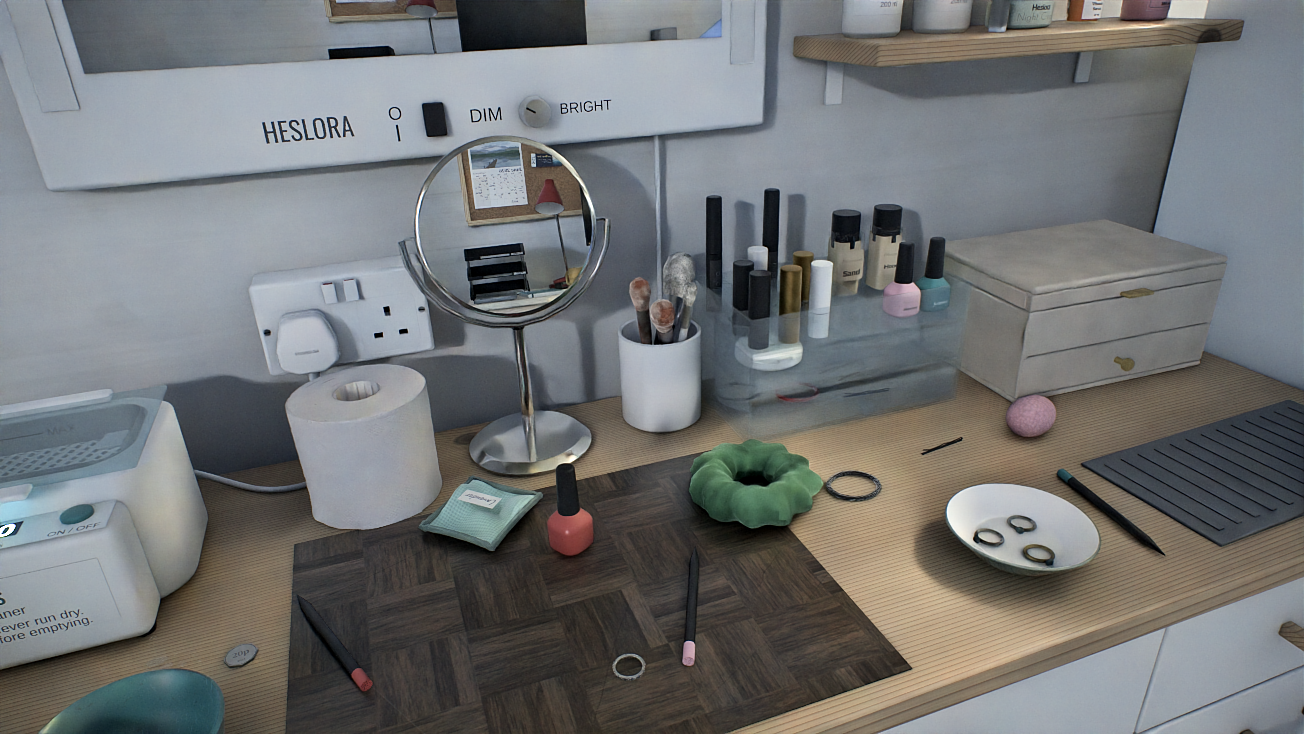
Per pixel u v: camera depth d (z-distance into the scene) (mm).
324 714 500
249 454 796
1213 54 906
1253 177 889
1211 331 965
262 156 668
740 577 603
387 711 501
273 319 714
